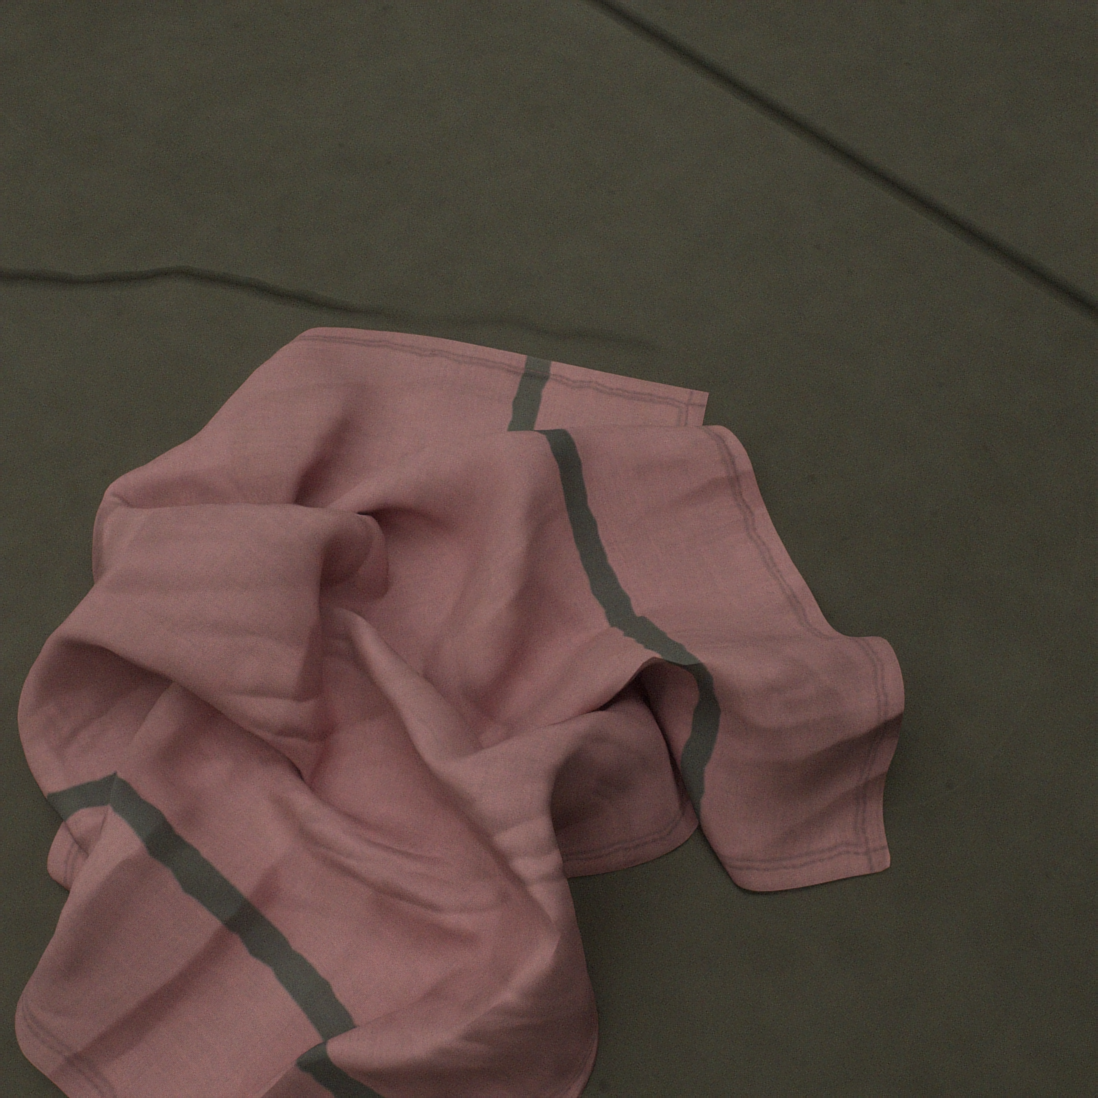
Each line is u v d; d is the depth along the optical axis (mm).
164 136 463
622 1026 302
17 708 347
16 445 393
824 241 430
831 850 319
